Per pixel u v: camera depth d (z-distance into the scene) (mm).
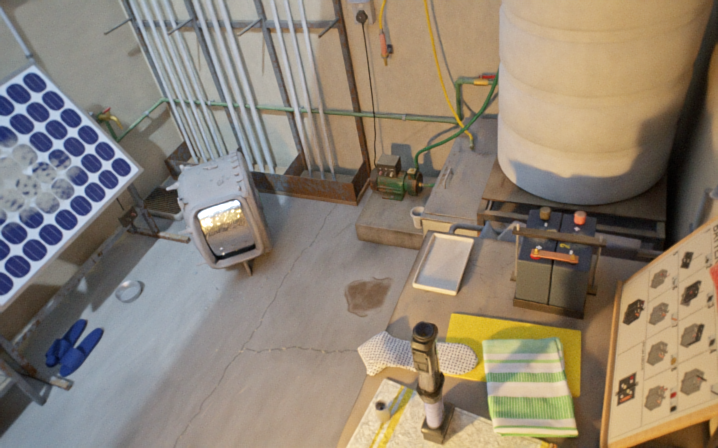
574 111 1670
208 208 2538
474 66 2483
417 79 2639
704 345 981
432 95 2668
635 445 1094
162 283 2863
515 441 1138
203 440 2180
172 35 3036
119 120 3142
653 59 1531
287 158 3362
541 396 1190
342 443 1203
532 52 1639
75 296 2904
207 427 2218
